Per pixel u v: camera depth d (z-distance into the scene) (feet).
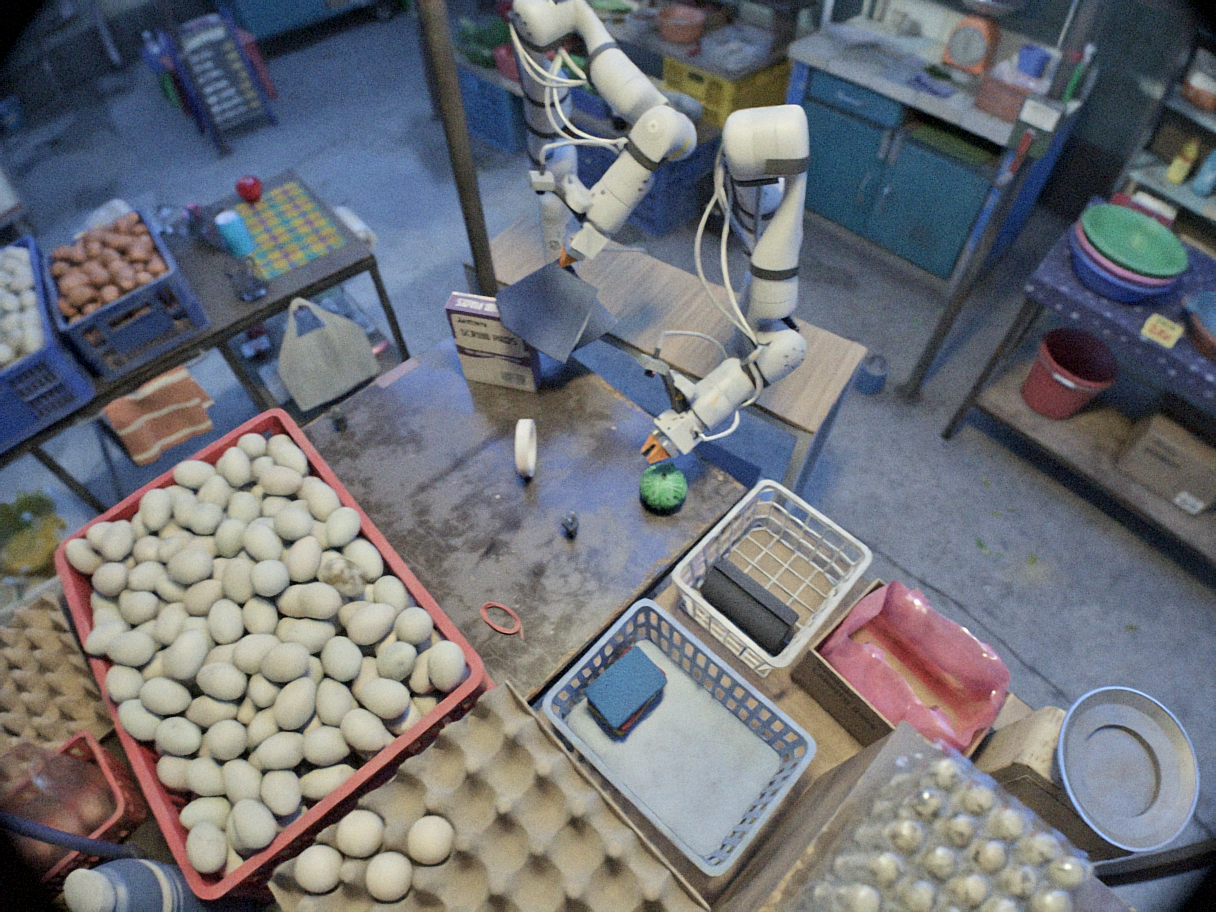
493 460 3.770
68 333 4.249
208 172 11.463
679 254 9.656
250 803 2.151
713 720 2.877
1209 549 5.702
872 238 9.381
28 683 2.804
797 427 4.380
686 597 3.118
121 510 3.002
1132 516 6.847
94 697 2.825
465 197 4.405
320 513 2.918
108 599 2.745
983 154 7.693
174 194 11.043
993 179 7.590
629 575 3.324
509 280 5.269
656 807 2.659
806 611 3.201
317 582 2.835
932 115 8.379
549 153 4.436
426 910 1.814
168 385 4.859
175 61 10.690
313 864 1.731
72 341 4.340
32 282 4.506
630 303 5.091
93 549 2.880
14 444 4.299
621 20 10.040
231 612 2.550
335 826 1.851
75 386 4.427
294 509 2.790
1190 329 5.149
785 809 2.656
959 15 8.144
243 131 12.422
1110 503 6.957
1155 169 8.404
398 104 12.844
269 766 2.247
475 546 3.430
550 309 3.684
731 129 2.602
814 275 9.353
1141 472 6.111
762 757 2.777
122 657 2.410
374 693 2.399
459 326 3.756
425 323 8.768
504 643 3.111
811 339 4.837
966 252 8.373
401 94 13.137
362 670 2.552
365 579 2.727
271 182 6.409
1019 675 5.818
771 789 2.558
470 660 2.573
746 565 3.356
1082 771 1.998
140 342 4.706
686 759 2.777
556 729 2.869
